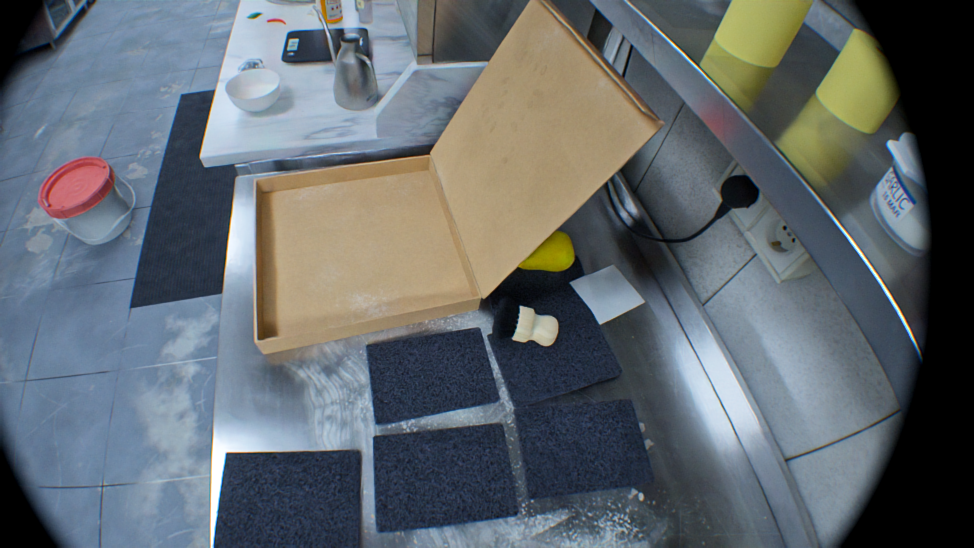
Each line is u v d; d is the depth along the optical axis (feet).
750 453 1.735
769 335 1.755
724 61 1.024
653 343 2.072
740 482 1.690
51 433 4.077
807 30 1.277
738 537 1.556
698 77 0.991
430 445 1.704
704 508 1.626
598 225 2.511
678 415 1.861
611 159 1.497
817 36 1.261
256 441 1.687
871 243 0.677
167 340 4.878
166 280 5.340
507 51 2.069
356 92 2.899
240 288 2.103
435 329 2.042
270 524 1.487
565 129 1.696
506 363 1.945
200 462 4.127
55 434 4.079
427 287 2.168
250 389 1.811
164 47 8.841
